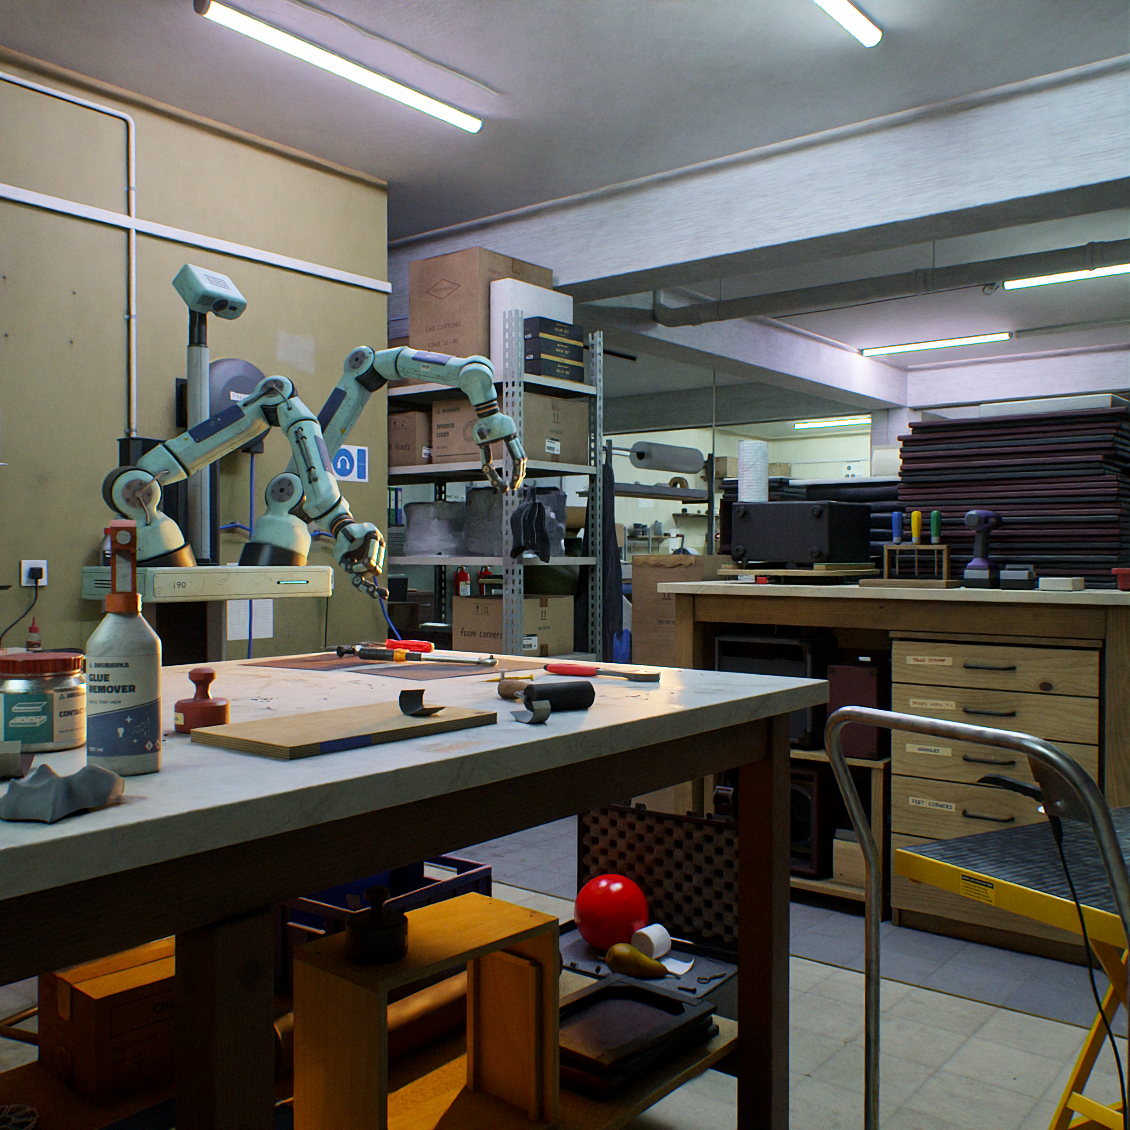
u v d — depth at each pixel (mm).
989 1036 2454
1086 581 3057
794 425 13992
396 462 4960
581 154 4547
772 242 4438
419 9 3336
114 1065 1757
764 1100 1946
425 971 1473
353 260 4735
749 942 1961
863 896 3241
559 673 2071
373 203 4820
